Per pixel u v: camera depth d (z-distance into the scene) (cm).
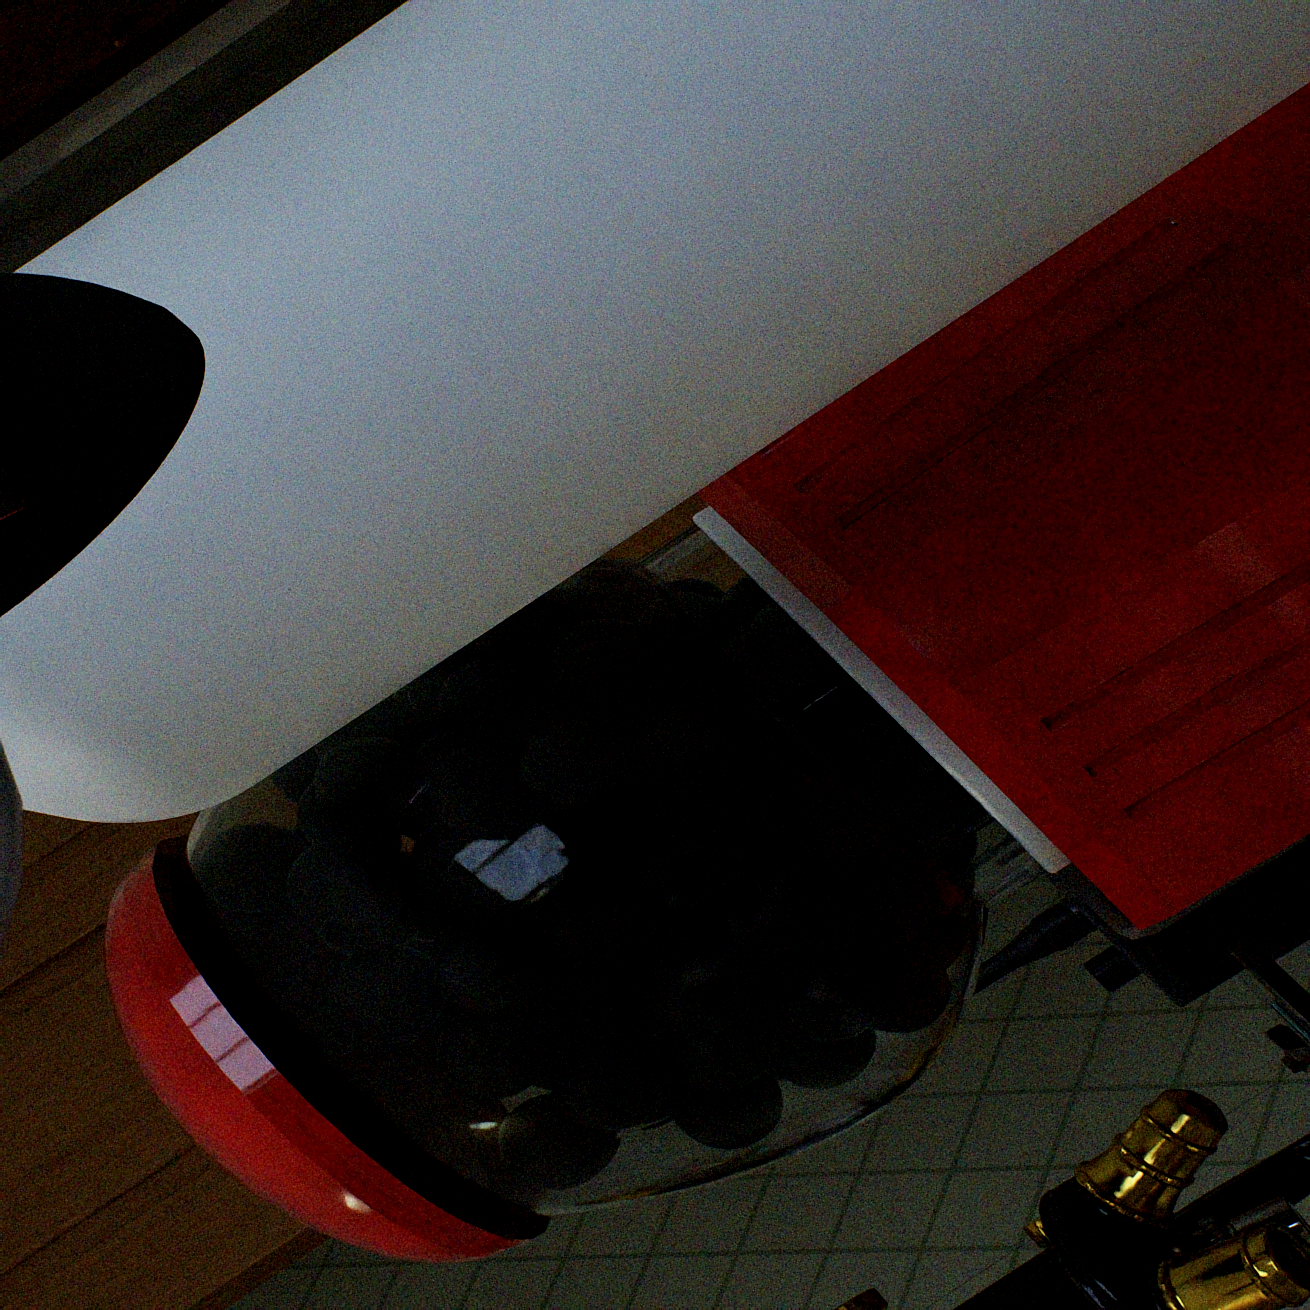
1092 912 66.5
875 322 25.8
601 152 23.9
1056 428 33.5
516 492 25.2
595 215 24.0
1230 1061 275.4
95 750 25.3
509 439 24.7
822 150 24.1
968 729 33.9
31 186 666.2
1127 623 33.4
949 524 33.4
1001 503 33.3
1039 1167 277.9
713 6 23.8
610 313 24.3
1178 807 36.0
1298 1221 52.5
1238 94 25.8
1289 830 37.0
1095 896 39.4
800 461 36.7
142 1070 36.8
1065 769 34.8
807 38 23.8
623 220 24.0
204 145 26.2
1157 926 38.6
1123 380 33.4
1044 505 33.2
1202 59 24.9
